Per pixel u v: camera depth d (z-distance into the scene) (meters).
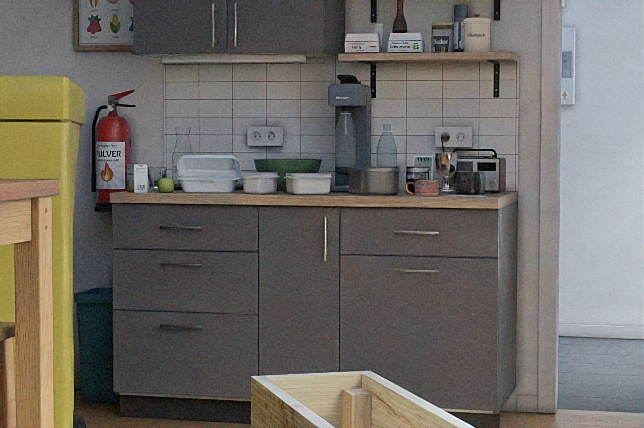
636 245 7.814
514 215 5.661
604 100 7.812
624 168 7.807
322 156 5.945
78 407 5.878
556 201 5.713
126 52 6.143
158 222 5.530
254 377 4.663
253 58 5.699
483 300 5.233
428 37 5.815
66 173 4.202
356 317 5.356
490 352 5.238
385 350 5.335
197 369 5.525
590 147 7.845
